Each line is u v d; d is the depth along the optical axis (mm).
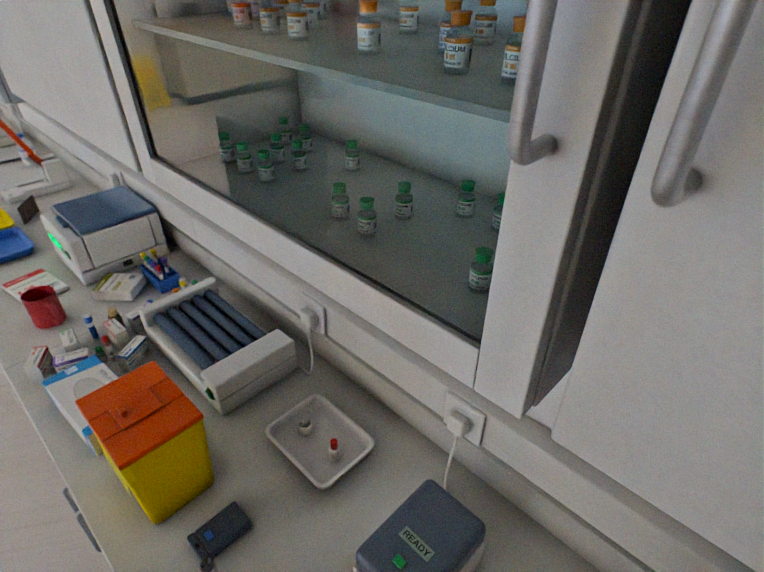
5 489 1985
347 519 942
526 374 360
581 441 349
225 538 893
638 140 304
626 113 270
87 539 1818
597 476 762
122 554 894
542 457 805
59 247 1597
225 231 1394
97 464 1044
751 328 241
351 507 962
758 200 217
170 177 696
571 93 254
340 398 1187
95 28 672
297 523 937
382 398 1164
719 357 257
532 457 822
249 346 1193
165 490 903
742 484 278
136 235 1613
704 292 249
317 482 973
